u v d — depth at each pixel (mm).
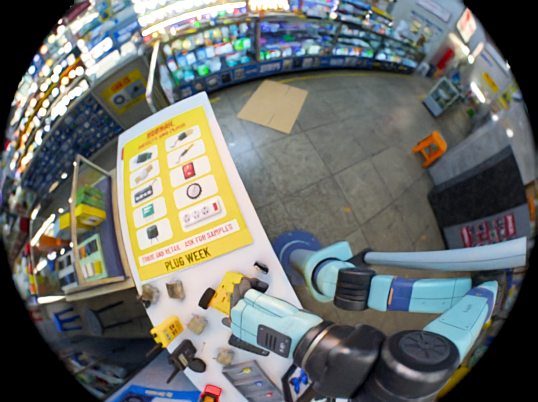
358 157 1656
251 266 419
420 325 983
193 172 494
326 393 54
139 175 484
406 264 333
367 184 1554
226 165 512
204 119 566
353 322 1097
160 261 399
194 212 453
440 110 1939
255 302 146
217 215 454
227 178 491
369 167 1623
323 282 466
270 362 314
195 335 334
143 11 609
